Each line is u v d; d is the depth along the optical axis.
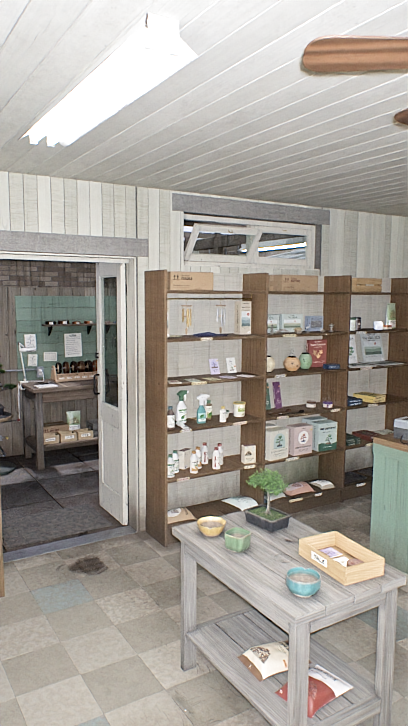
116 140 2.881
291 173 3.639
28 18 1.609
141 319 4.245
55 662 2.853
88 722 2.455
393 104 2.315
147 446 4.306
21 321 6.287
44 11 1.569
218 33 1.695
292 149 3.039
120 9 1.555
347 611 2.161
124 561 3.936
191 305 4.157
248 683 2.411
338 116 2.481
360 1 1.505
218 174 3.682
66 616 3.261
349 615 2.170
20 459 6.341
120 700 2.589
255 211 4.672
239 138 2.831
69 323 6.572
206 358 4.535
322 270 5.122
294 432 4.728
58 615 3.271
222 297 4.554
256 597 2.172
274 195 4.447
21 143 2.950
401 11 1.557
